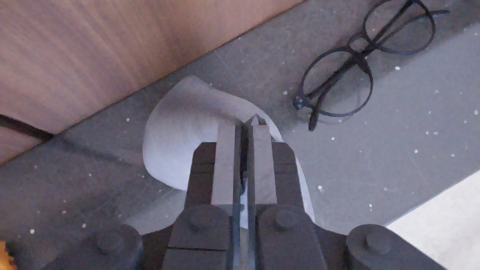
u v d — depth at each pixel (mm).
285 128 326
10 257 300
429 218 1028
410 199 316
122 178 321
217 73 334
